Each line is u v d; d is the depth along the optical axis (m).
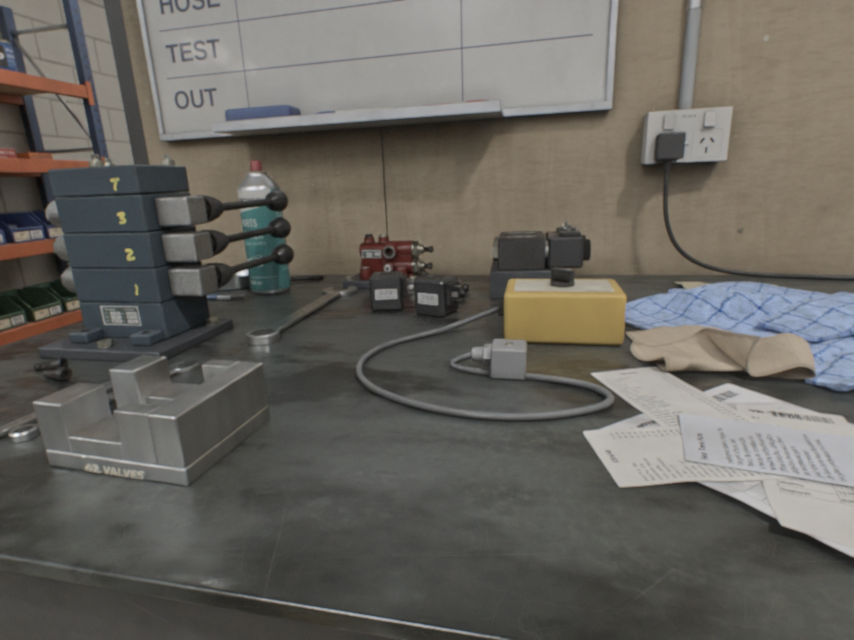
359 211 0.946
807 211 0.783
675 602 0.202
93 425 0.327
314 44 0.868
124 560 0.239
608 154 0.824
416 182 0.907
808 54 0.729
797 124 0.755
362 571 0.226
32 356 0.552
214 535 0.253
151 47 0.936
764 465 0.288
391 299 0.675
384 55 0.847
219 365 0.364
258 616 0.233
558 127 0.830
